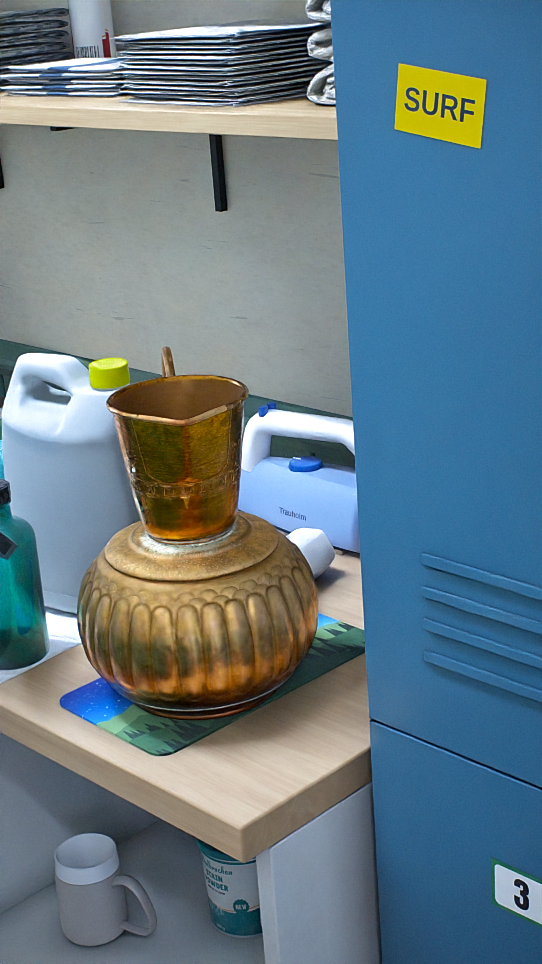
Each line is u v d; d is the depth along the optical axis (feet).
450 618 3.662
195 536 4.296
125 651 4.237
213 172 6.137
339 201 5.741
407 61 3.235
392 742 3.962
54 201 7.061
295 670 4.655
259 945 5.748
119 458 4.886
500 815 3.748
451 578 3.618
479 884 3.885
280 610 4.263
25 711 4.545
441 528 3.591
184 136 6.265
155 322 6.788
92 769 4.317
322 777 4.070
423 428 3.533
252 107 4.725
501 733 3.656
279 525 5.751
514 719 3.610
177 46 4.951
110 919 5.774
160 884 6.172
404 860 4.077
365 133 3.384
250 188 6.074
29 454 4.962
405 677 3.847
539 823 3.657
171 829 6.554
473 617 3.604
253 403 6.421
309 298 6.022
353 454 6.032
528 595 3.441
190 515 4.256
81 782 6.243
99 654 4.314
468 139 3.180
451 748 3.803
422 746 3.881
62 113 5.223
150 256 6.670
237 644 4.192
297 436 5.685
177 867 6.278
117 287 6.913
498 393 3.335
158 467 4.186
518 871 3.761
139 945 5.801
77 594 5.086
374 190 3.416
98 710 4.500
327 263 5.889
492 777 3.727
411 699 3.856
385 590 3.801
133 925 5.814
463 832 3.868
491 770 3.724
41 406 5.016
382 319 3.521
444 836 3.927
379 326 3.535
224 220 6.245
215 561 4.251
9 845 6.023
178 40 4.950
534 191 3.100
